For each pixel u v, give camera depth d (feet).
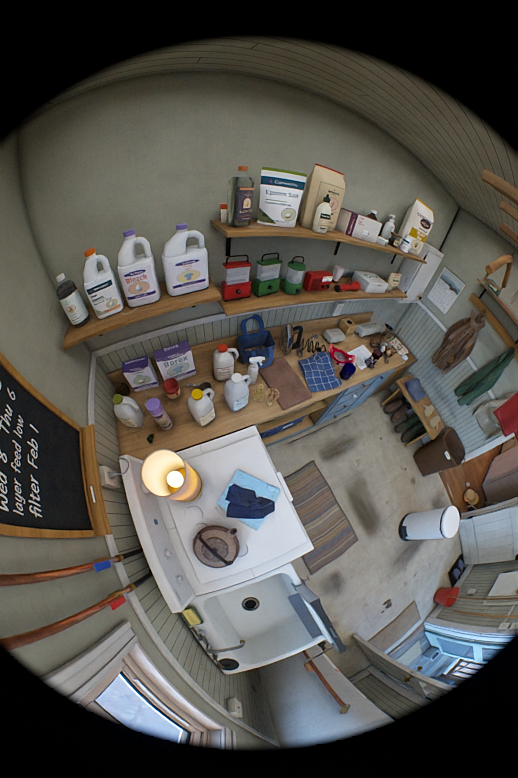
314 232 2.085
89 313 2.124
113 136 0.552
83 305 1.862
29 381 1.162
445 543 4.337
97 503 1.567
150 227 1.811
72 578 0.733
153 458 2.017
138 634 0.840
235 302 2.811
